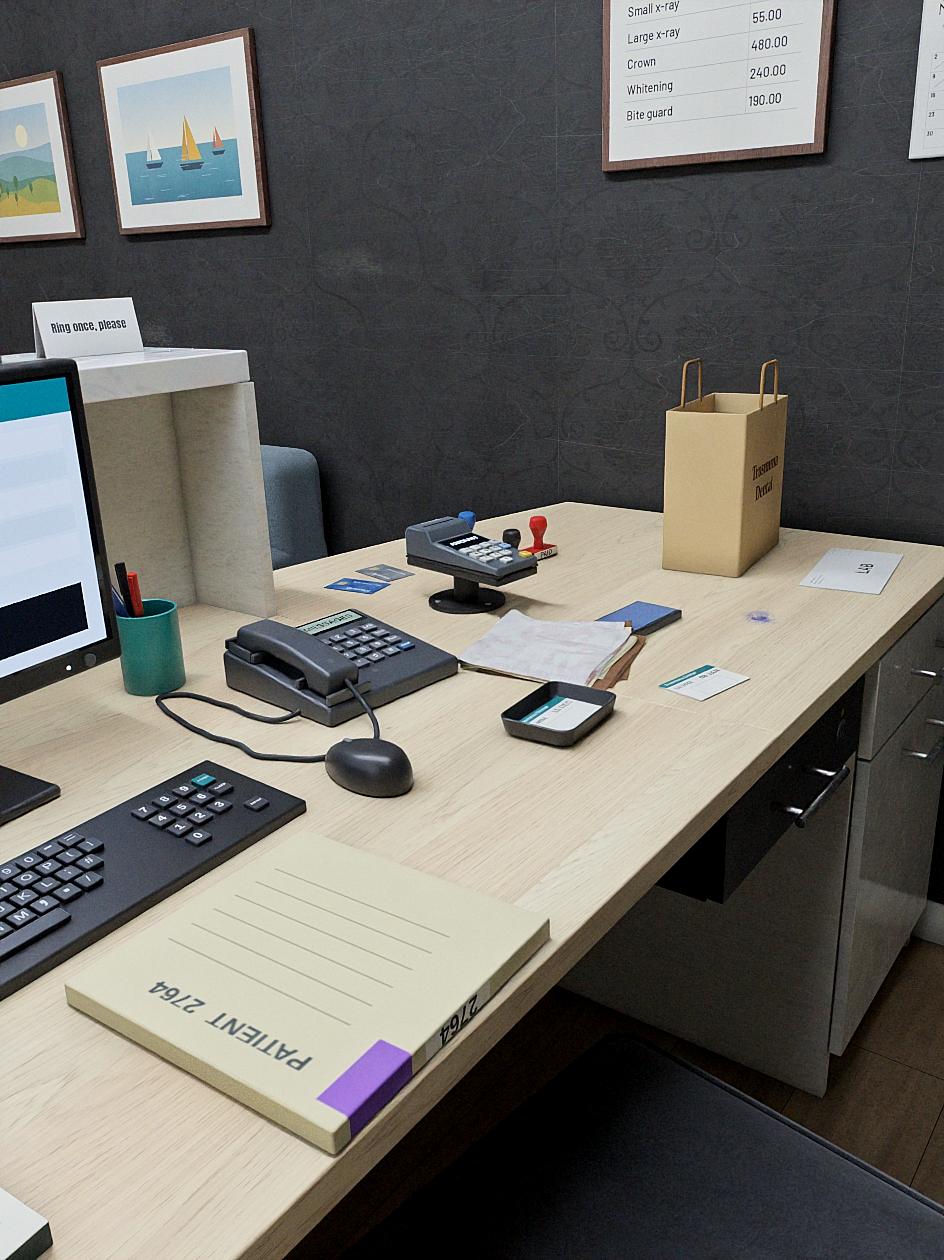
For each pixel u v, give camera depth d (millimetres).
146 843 879
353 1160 594
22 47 2718
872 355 1700
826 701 1177
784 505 1859
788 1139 937
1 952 741
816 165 1668
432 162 2086
